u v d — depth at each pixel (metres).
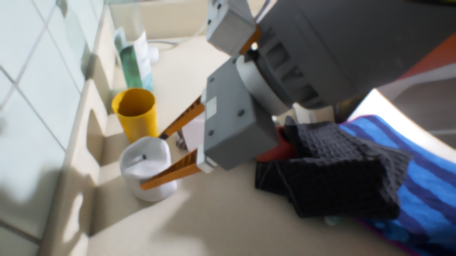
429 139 0.415
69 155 0.312
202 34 0.647
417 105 1.008
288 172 0.326
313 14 0.160
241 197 0.362
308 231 0.329
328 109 0.465
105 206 0.362
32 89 0.251
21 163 0.224
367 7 0.145
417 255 0.312
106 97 0.480
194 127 0.423
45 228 0.255
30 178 0.235
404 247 0.315
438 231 0.301
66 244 0.271
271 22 0.184
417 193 0.325
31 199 0.234
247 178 0.381
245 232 0.331
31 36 0.261
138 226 0.342
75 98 0.357
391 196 0.295
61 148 0.305
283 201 0.356
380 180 0.294
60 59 0.321
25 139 0.232
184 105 0.488
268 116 0.213
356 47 0.154
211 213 0.349
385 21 0.145
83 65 0.403
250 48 0.213
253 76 0.204
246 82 0.208
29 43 0.255
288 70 0.177
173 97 0.504
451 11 0.140
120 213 0.355
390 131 0.388
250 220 0.341
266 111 0.215
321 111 0.463
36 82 0.260
